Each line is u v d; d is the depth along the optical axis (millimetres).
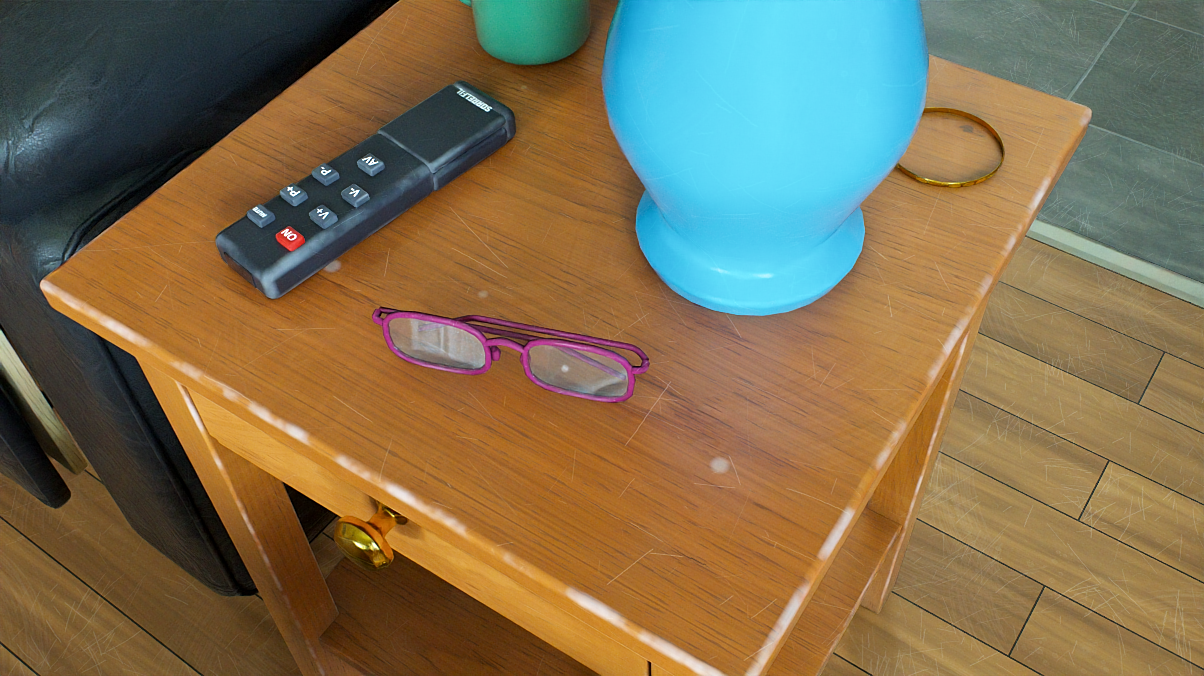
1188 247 1371
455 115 656
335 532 583
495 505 515
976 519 1144
